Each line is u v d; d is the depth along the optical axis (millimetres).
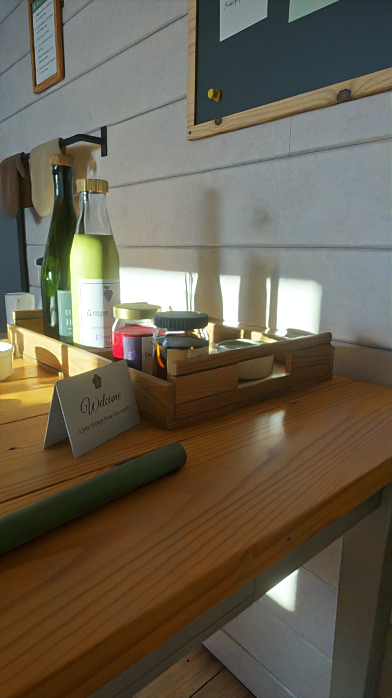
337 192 647
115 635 213
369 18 572
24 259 1576
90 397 414
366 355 648
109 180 1095
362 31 581
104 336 643
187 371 452
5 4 1401
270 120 713
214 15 763
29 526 269
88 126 1133
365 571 574
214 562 262
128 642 220
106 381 436
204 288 890
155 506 317
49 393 560
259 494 336
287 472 371
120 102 1016
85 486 303
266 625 890
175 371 443
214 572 256
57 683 195
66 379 392
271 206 739
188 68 819
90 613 223
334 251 664
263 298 780
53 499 287
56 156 686
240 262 808
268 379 549
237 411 510
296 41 654
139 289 1064
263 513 312
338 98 612
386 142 585
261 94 713
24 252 1566
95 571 252
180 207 911
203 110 813
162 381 449
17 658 198
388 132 582
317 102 636
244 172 771
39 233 1450
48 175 1134
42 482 347
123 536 284
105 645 210
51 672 193
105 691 285
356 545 578
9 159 1332
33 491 335
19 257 1536
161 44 887
